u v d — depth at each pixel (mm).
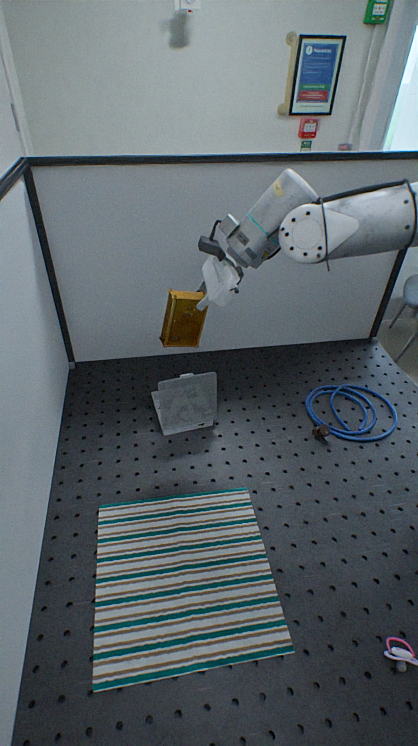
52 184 1073
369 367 1449
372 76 2026
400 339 2969
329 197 652
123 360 1464
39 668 733
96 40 1759
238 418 1234
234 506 990
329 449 1140
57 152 2002
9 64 1602
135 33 1767
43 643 754
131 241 1205
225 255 866
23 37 1713
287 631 775
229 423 1217
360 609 808
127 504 991
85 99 1886
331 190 1202
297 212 668
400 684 711
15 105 1669
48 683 706
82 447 1135
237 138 2100
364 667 731
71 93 1863
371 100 2072
